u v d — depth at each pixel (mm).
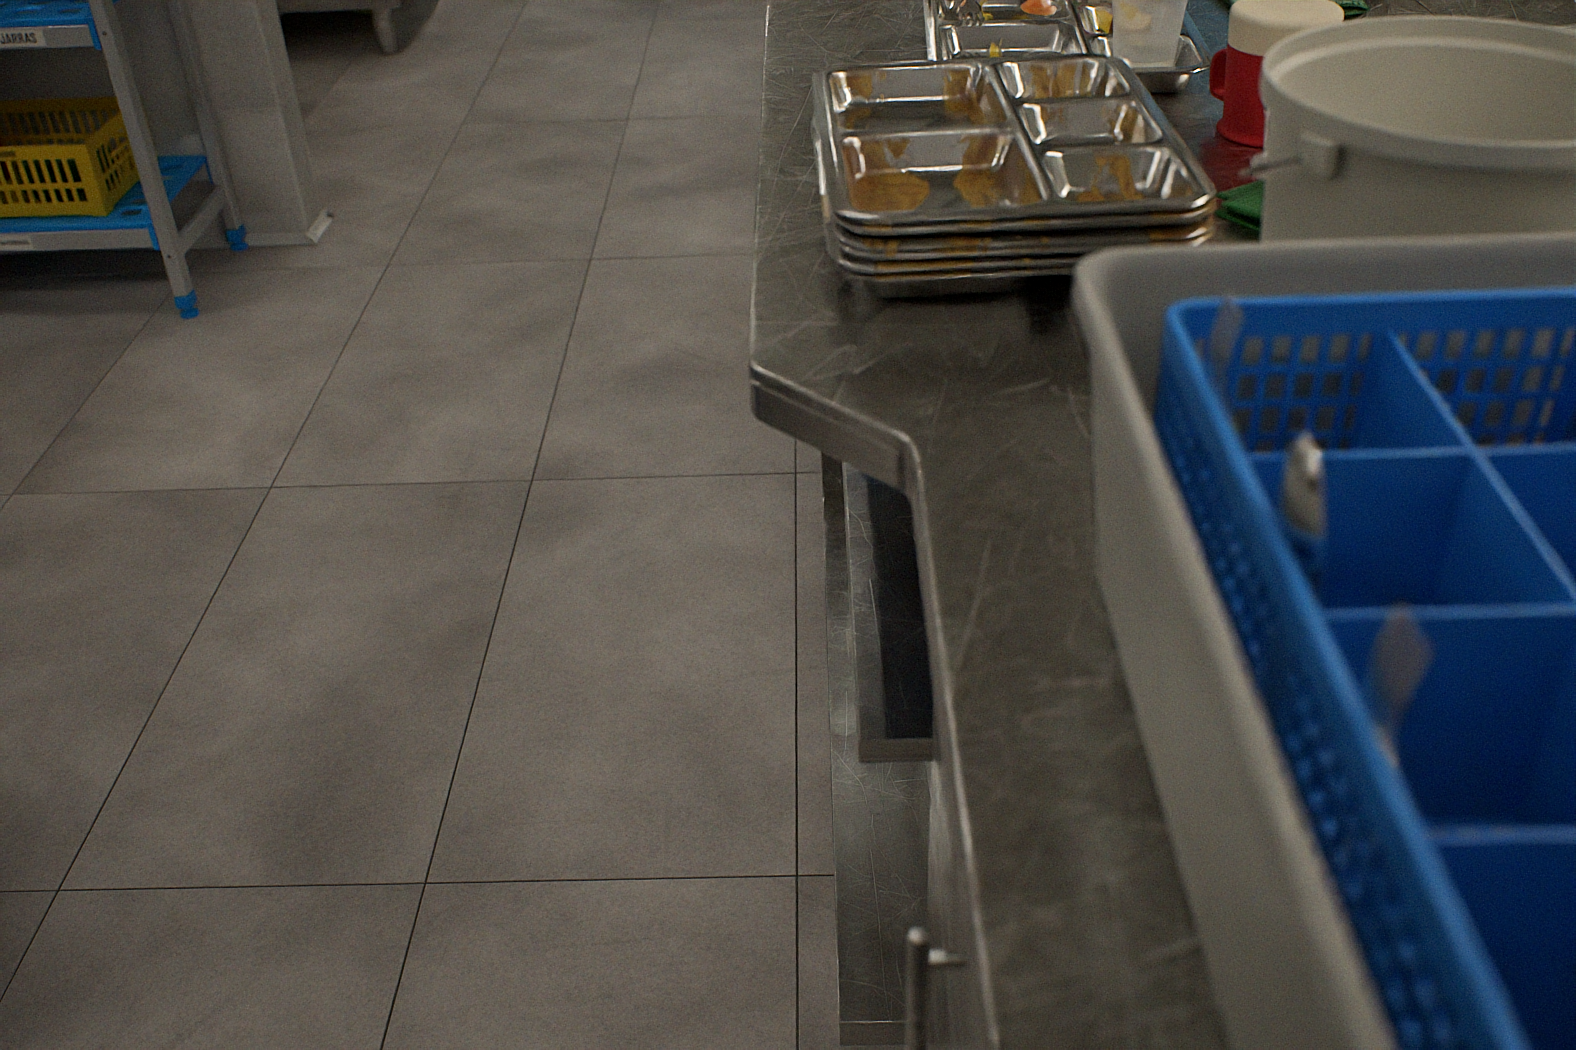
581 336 2986
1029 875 604
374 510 2490
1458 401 707
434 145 3923
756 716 2033
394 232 3455
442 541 2407
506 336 2998
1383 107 890
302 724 2054
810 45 1533
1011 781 649
